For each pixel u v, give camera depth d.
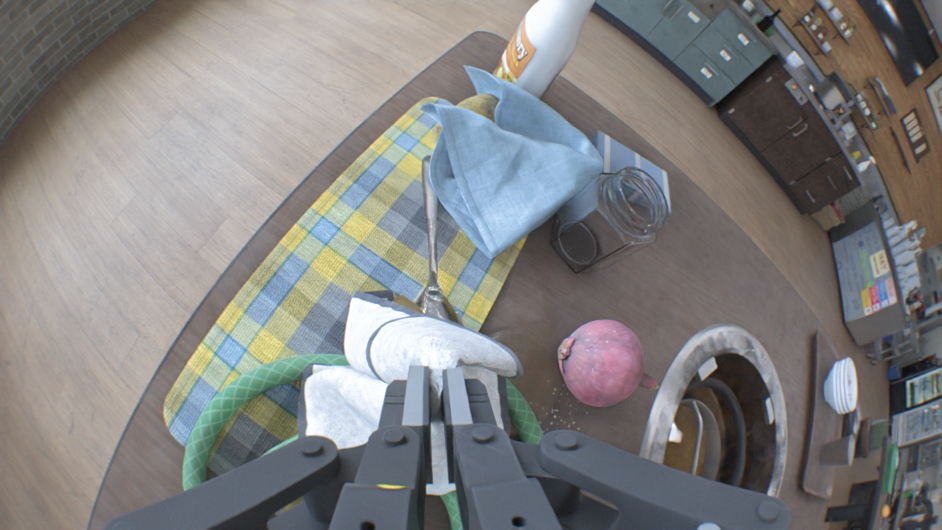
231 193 0.905
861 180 2.026
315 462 0.058
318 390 0.178
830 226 2.978
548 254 0.342
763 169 2.664
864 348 2.695
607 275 0.360
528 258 0.331
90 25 0.700
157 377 0.167
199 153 0.903
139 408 0.150
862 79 1.855
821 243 2.846
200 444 0.150
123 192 0.735
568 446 0.066
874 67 1.677
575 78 1.849
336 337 0.236
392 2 1.579
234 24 1.157
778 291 0.517
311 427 0.171
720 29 2.046
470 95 0.398
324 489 0.057
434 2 1.706
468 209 0.321
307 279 0.245
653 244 0.410
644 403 0.310
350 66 1.284
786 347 0.463
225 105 1.003
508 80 0.364
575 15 0.293
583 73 1.914
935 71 1.087
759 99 2.227
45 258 0.509
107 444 0.441
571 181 0.348
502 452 0.067
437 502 0.210
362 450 0.070
